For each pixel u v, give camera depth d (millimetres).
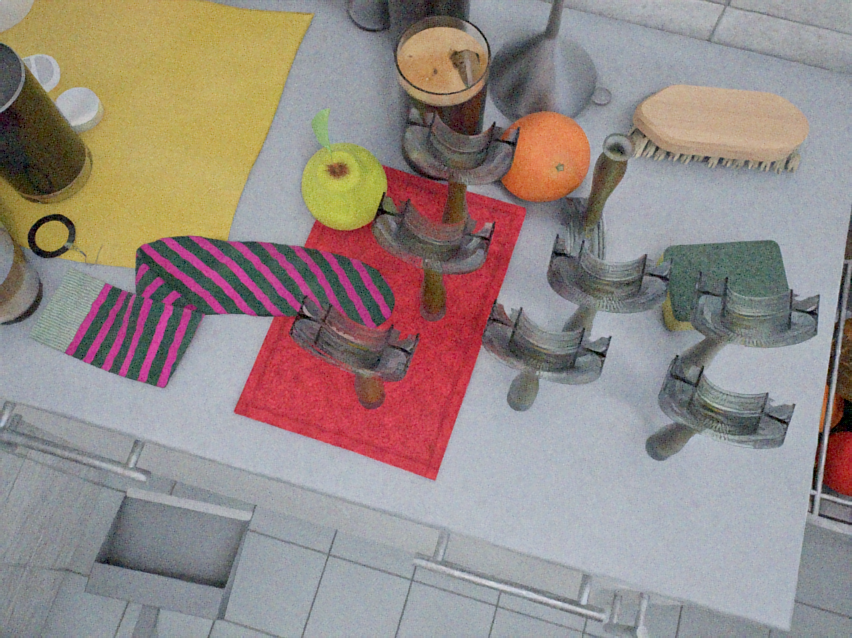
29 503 1277
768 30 768
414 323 693
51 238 719
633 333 694
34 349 688
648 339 692
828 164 747
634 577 631
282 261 707
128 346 682
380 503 648
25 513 1274
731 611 623
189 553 1480
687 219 728
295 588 1463
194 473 1121
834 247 720
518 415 671
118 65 778
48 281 708
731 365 685
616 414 672
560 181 681
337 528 1379
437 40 646
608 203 733
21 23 793
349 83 773
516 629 1442
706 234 724
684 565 633
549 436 666
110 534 1472
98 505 1509
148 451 988
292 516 1503
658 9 784
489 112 763
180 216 727
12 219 725
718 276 676
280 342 687
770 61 782
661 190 738
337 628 1442
